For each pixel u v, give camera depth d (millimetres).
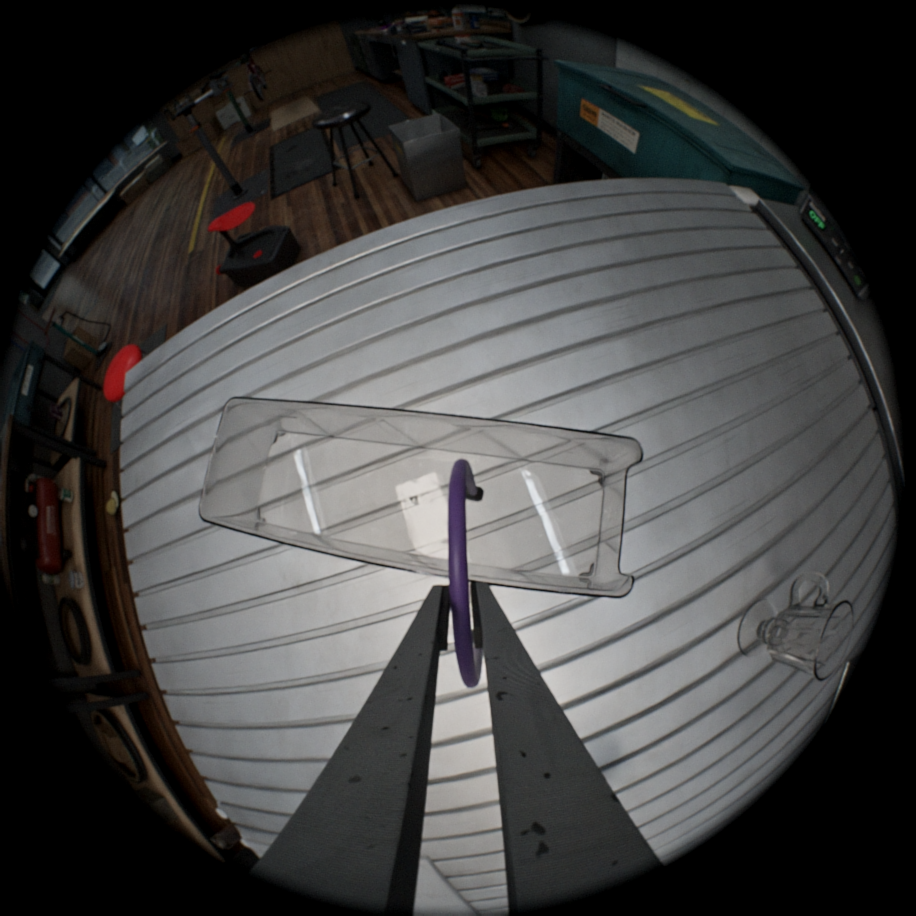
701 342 377
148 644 366
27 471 1139
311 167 1920
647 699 292
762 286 386
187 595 377
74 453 1268
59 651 953
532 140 1519
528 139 1541
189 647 360
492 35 1112
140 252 2097
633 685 299
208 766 312
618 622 319
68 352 1586
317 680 349
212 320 480
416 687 51
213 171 2284
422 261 460
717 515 328
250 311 470
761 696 260
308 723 334
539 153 1697
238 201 1951
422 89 1623
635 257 417
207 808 980
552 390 384
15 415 834
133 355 1087
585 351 391
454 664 329
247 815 287
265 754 317
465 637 99
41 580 1046
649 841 220
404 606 360
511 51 880
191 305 1707
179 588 381
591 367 385
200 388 450
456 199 1629
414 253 455
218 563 382
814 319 362
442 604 93
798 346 357
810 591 286
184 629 367
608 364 384
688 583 317
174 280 1822
